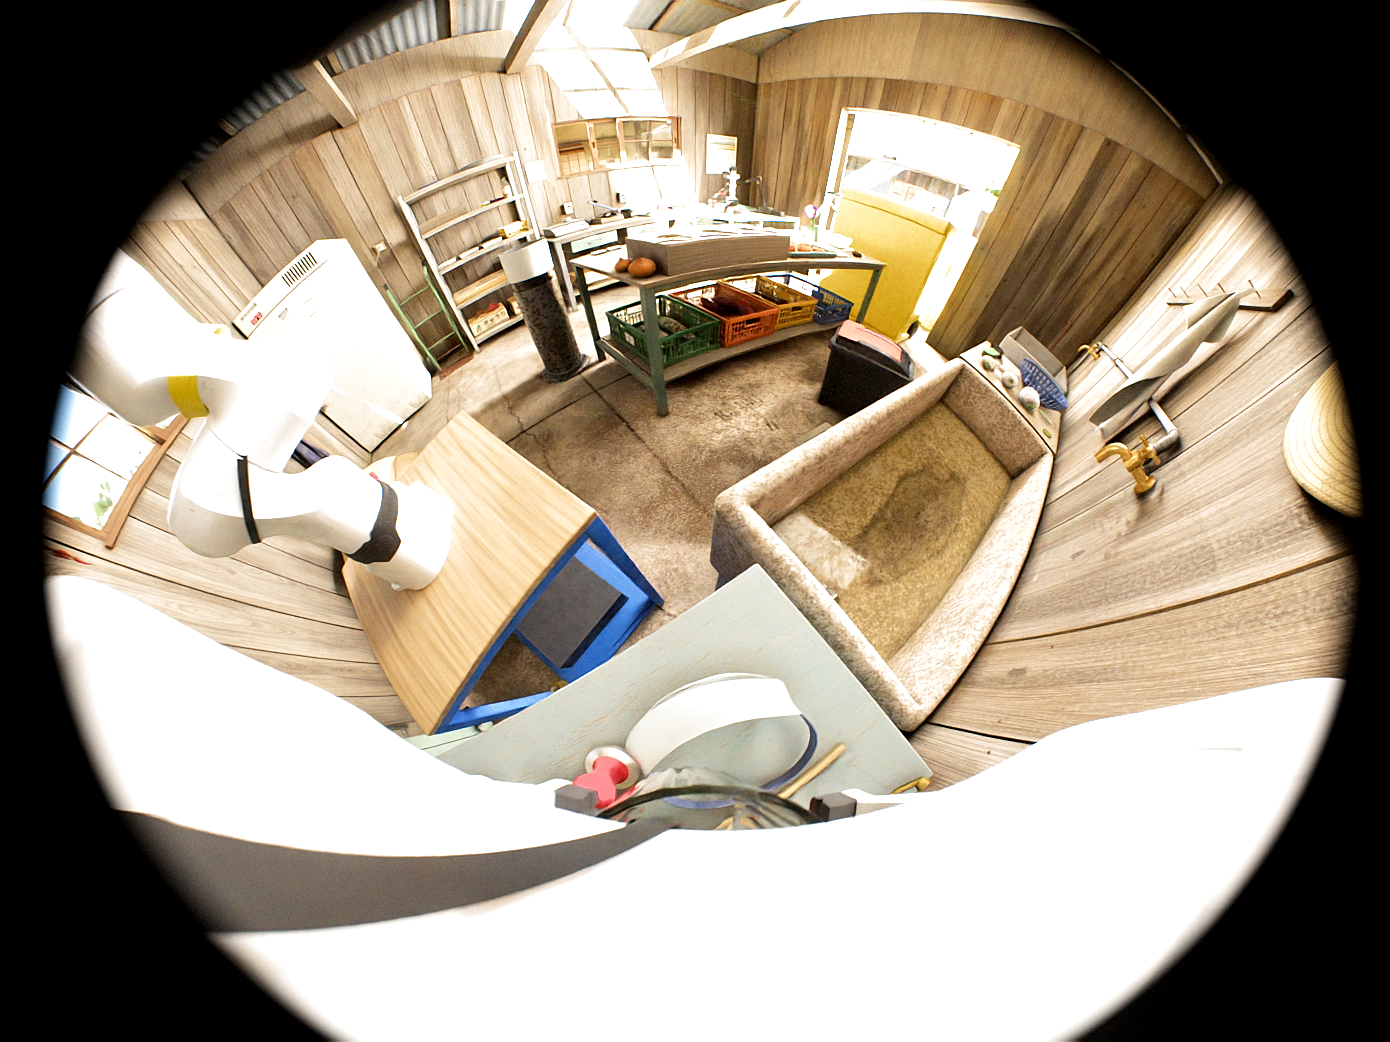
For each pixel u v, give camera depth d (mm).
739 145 1091
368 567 263
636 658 304
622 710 282
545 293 1059
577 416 1511
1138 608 104
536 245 783
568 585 935
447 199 613
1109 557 198
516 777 237
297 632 438
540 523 382
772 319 1396
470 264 1289
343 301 520
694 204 1724
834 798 61
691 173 1367
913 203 3559
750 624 318
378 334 900
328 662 540
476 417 1558
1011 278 840
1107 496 259
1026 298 858
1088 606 202
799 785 237
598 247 1877
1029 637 301
